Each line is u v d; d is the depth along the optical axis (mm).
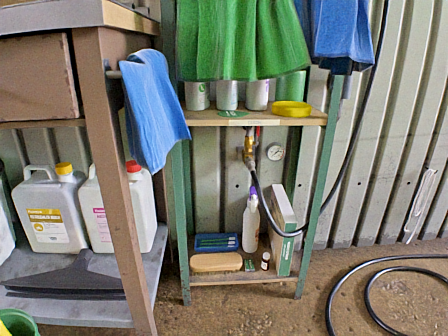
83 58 361
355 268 976
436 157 954
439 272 956
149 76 421
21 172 867
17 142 825
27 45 338
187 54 485
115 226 483
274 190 912
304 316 813
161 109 469
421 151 939
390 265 1006
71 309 621
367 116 868
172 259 1031
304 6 458
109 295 663
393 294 875
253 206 850
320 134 897
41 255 787
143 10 637
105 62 376
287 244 781
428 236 1130
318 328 773
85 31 346
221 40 449
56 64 353
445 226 1117
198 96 656
